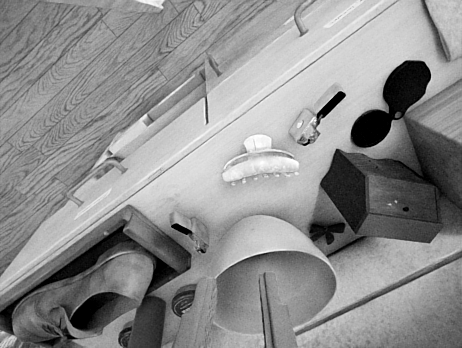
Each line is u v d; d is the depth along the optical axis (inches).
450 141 11.60
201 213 16.17
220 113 14.70
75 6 35.72
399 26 11.98
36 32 36.71
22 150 44.93
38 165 46.61
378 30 11.97
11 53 37.64
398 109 13.75
